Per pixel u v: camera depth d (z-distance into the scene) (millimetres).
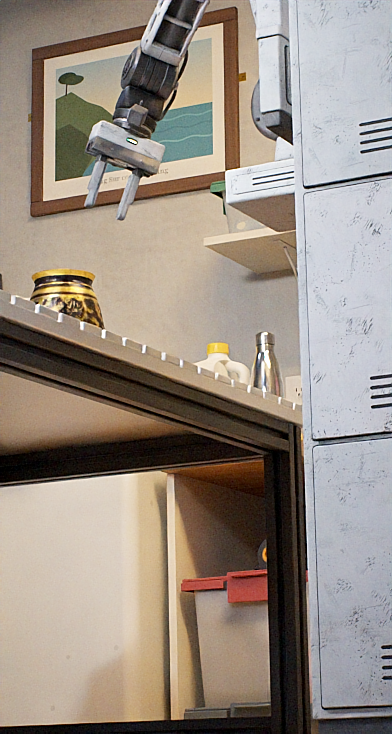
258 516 4384
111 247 4796
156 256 4729
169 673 4012
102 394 2534
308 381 2172
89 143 2945
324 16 2245
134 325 4722
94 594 3957
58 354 2424
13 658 4019
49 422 2979
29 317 2347
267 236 4270
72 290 2870
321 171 2209
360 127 2196
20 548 4061
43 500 4056
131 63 2945
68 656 3958
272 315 4549
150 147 2945
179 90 4775
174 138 4756
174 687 3941
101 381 2508
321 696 2095
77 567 3987
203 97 4738
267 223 2722
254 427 2936
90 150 2934
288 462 3014
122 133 2930
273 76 2325
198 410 2751
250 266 4517
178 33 2929
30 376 2411
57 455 3219
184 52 2937
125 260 4769
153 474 4054
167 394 2692
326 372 2160
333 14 2240
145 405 2615
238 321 4589
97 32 4937
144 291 4727
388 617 2071
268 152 4635
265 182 2603
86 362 2479
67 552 4005
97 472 3177
